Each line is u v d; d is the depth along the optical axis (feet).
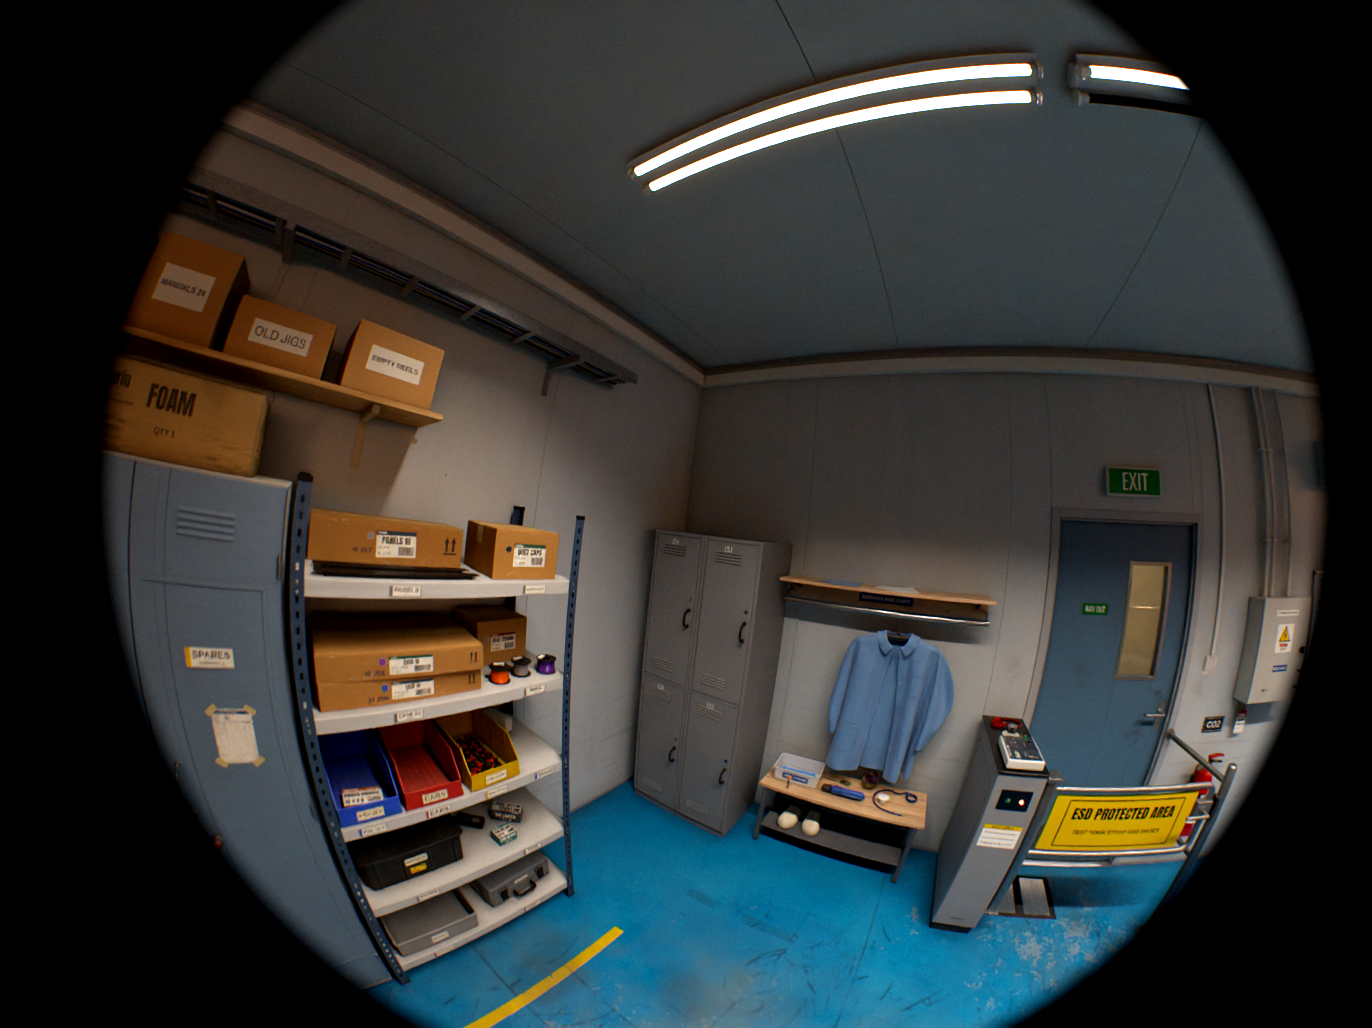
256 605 1.456
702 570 6.576
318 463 2.754
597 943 2.795
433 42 1.402
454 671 2.906
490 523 3.994
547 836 3.473
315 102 1.411
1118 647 3.964
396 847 2.075
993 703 4.909
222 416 1.324
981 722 4.936
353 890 1.354
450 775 2.860
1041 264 3.449
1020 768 3.132
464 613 3.877
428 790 2.402
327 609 2.787
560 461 5.725
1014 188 2.566
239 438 1.464
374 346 2.581
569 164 3.233
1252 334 2.107
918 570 6.048
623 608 7.041
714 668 6.157
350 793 1.900
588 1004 1.798
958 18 1.158
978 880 2.846
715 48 1.896
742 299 5.934
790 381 7.873
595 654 6.401
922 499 6.196
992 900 2.646
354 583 2.137
